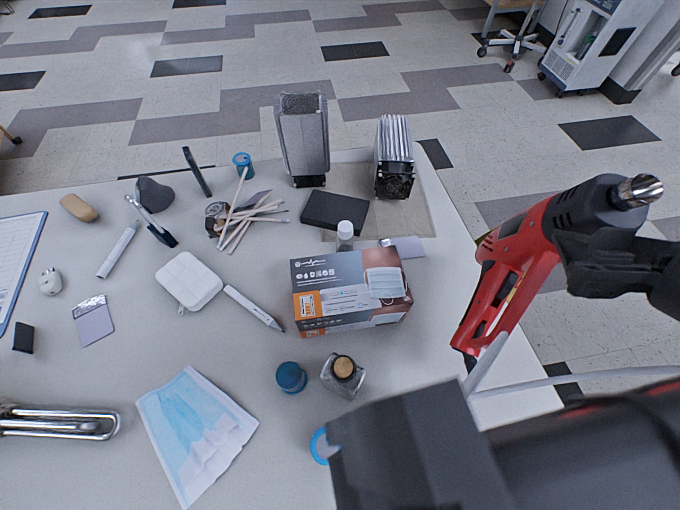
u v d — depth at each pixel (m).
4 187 1.747
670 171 1.794
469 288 0.565
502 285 0.388
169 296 0.559
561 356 1.210
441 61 2.539
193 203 0.685
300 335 0.517
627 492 0.059
